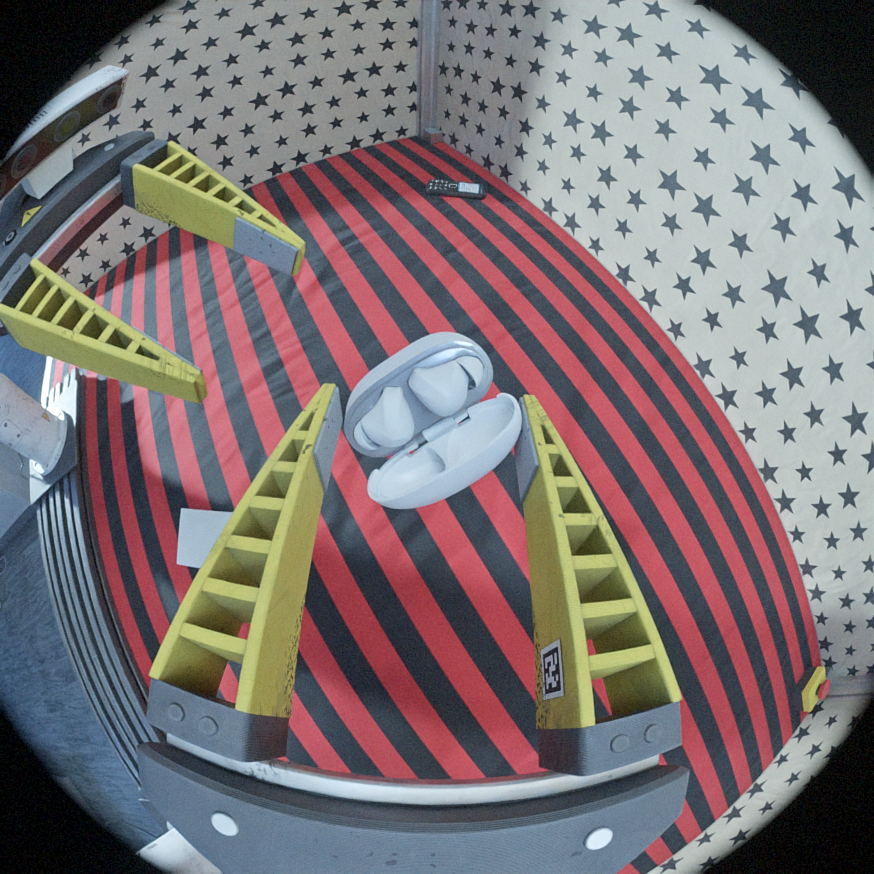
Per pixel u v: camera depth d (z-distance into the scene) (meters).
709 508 0.433
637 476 0.450
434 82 0.619
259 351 0.508
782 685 0.304
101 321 0.082
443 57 0.535
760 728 0.276
